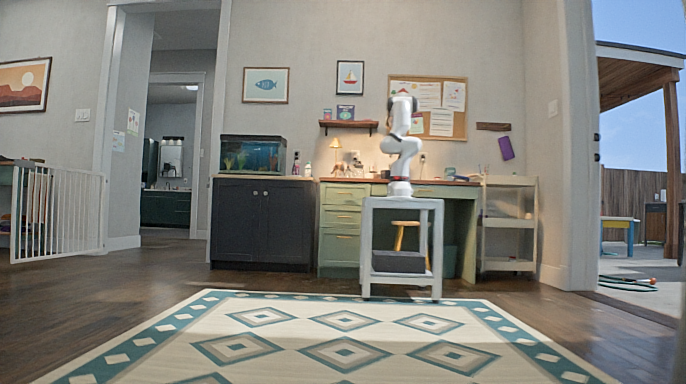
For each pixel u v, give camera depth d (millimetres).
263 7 3290
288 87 3242
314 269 3083
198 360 1130
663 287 2485
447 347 1334
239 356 1185
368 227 2035
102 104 3305
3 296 1625
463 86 3188
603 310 1867
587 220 2407
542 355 1244
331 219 2684
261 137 2919
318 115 3243
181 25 4880
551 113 2712
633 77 5153
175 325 1458
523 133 3170
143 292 1996
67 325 1341
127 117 3871
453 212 3155
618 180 8307
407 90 3207
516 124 3175
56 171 3327
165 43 5441
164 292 2031
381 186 2671
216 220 2848
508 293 2339
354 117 3116
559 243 2570
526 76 3149
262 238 2830
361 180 2663
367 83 3234
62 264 2680
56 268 2496
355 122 3038
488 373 1102
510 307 1967
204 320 1551
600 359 1190
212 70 5649
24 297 1659
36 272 2289
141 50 4039
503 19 3204
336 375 1076
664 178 8254
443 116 3187
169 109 8758
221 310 1721
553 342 1378
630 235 4788
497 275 3076
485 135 3183
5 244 3315
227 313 1677
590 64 2422
